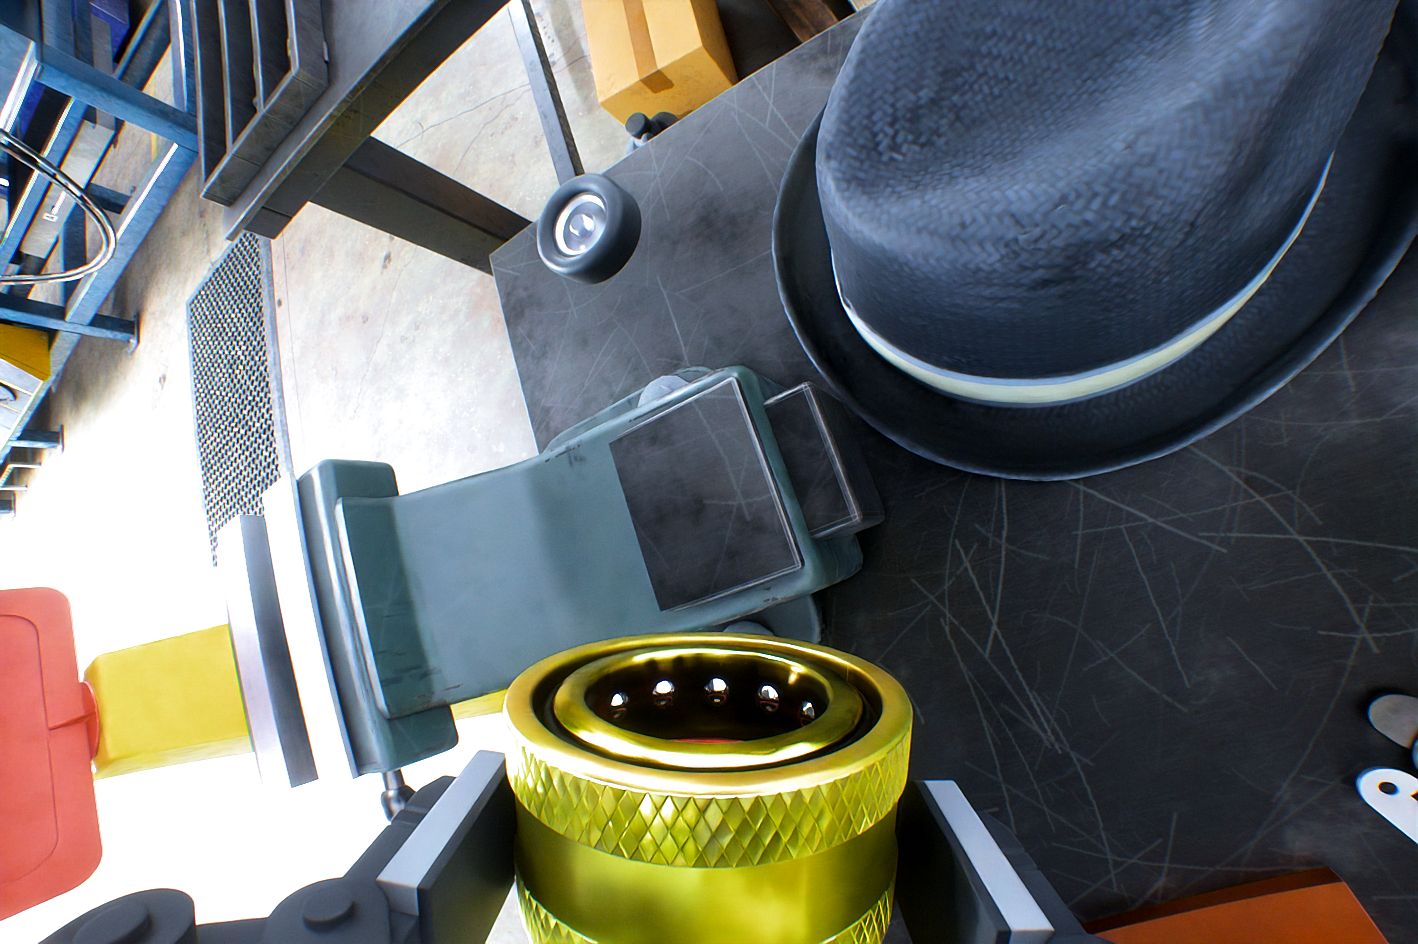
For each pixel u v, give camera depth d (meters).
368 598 0.222
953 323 0.216
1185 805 0.227
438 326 1.767
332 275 2.072
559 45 1.625
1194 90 0.142
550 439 0.391
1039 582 0.262
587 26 1.293
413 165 0.815
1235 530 0.225
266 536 0.268
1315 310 0.211
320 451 2.034
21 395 2.943
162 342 2.885
